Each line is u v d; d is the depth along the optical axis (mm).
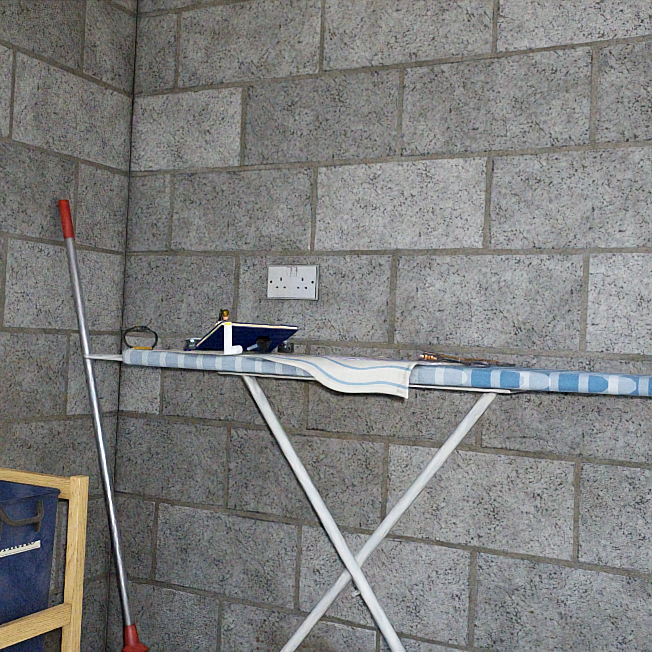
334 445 2155
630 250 1854
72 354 2306
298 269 2208
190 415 2355
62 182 2257
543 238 1938
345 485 2137
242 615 2257
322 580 2155
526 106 1966
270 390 2245
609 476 1855
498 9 2006
